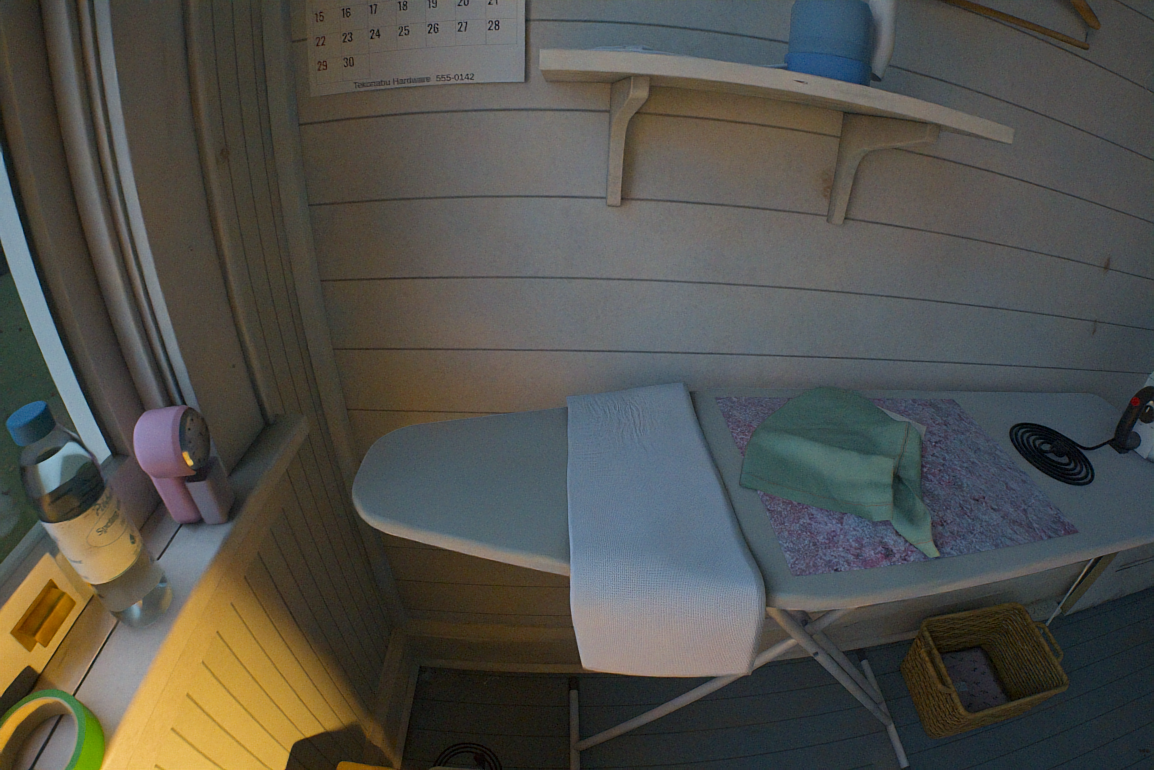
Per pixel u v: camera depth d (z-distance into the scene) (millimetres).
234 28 440
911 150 589
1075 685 951
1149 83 467
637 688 1170
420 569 1040
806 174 620
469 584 1063
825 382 792
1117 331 719
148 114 327
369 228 667
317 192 637
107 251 342
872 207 637
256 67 502
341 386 801
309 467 739
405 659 1135
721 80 381
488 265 697
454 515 498
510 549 464
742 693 1138
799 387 797
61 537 256
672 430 625
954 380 788
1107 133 525
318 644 722
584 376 789
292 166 589
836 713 1055
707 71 377
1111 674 942
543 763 997
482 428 628
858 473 523
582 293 719
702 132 598
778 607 417
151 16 297
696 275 702
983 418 651
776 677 1169
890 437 570
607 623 428
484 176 633
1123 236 614
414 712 1093
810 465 557
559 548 465
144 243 357
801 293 712
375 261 692
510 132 603
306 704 651
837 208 621
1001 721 924
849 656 1197
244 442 530
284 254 642
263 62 515
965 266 674
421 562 1027
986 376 782
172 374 425
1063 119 528
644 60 375
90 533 269
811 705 1085
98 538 275
